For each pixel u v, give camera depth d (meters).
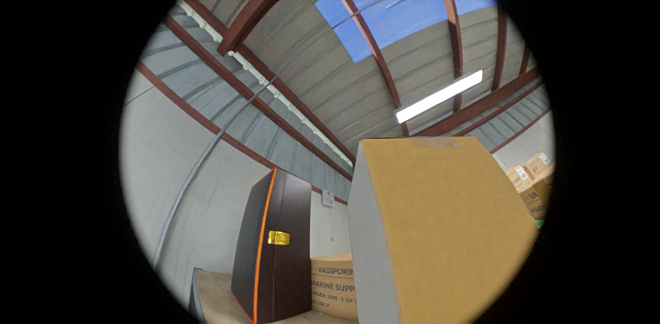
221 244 0.347
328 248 0.889
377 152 0.064
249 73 1.035
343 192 1.730
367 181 0.061
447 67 1.126
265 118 1.046
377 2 0.635
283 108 1.359
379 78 1.314
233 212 0.473
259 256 0.163
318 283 0.194
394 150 0.065
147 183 0.173
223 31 0.637
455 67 1.081
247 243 0.206
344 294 0.155
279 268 0.173
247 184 0.613
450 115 1.575
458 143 0.069
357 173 0.085
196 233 0.281
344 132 1.920
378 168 0.057
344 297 0.151
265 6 0.580
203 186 0.394
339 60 1.149
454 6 0.506
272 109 1.083
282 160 1.034
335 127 1.836
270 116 1.079
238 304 0.115
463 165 0.056
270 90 1.315
